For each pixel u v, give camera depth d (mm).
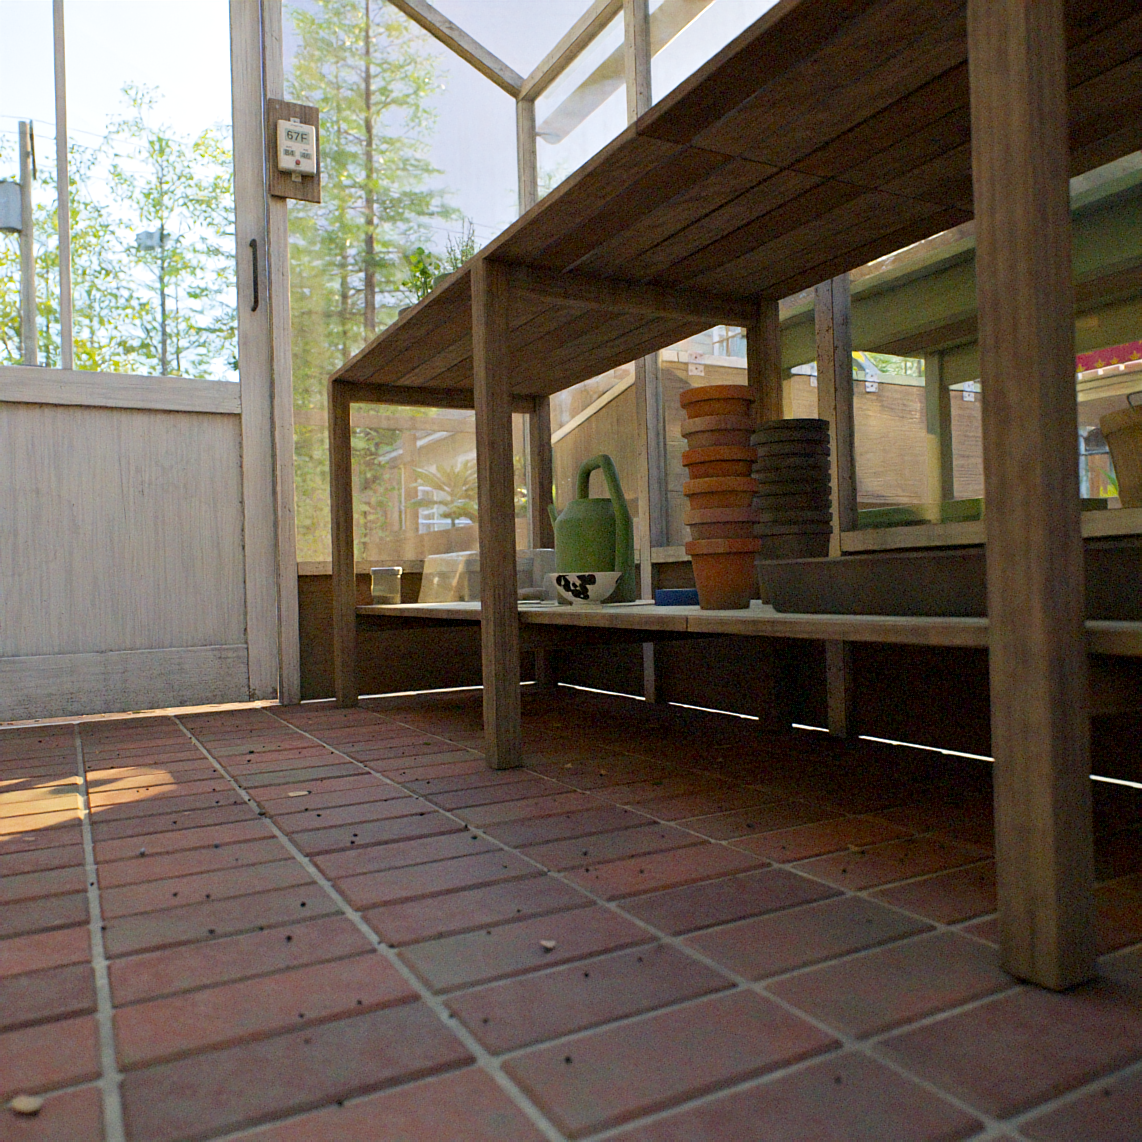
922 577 862
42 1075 557
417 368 2157
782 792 1235
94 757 1660
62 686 2115
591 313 1756
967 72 946
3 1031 622
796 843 998
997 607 656
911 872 891
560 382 2353
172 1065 565
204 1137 494
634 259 1473
